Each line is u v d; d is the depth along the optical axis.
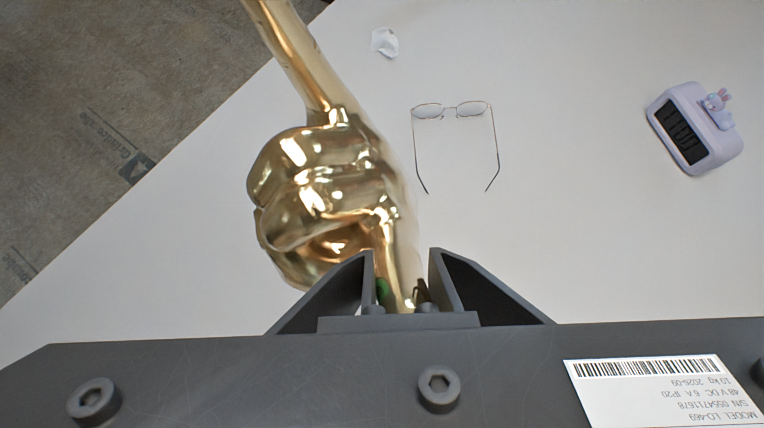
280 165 0.145
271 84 0.721
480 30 0.750
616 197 0.633
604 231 0.616
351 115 0.184
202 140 0.686
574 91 0.700
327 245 0.188
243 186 0.655
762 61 0.712
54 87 1.709
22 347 0.579
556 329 0.051
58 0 1.873
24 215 1.516
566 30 0.745
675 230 0.613
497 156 0.623
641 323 0.052
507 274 0.597
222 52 1.749
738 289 0.582
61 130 1.637
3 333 0.586
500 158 0.661
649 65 0.715
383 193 0.173
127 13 1.837
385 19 0.764
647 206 0.627
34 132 1.637
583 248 0.608
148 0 1.860
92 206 1.522
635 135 0.669
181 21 1.813
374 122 0.689
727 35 0.732
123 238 0.631
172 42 1.774
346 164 0.167
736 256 0.598
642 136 0.668
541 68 0.718
